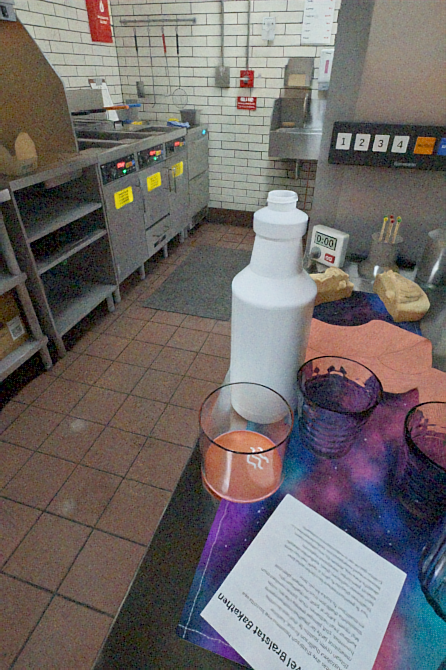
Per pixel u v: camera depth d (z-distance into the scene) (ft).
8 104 5.997
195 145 9.951
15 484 4.482
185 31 9.484
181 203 9.754
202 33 9.405
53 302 6.894
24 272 5.205
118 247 7.258
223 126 10.474
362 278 2.463
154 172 8.088
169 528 1.105
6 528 4.053
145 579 0.994
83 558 3.812
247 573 1.001
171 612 0.934
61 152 6.197
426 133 2.116
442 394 1.530
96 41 9.188
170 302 7.990
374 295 2.261
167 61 9.982
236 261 9.740
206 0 9.010
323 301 2.153
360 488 1.212
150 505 4.282
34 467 4.677
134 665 0.850
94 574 3.693
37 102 5.838
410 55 2.038
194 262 9.665
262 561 1.027
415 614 0.931
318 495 1.190
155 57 10.010
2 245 4.853
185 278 8.912
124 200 7.162
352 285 2.183
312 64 9.075
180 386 5.898
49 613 3.425
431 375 1.655
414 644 0.882
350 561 1.029
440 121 2.160
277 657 0.859
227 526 1.107
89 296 7.089
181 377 6.070
